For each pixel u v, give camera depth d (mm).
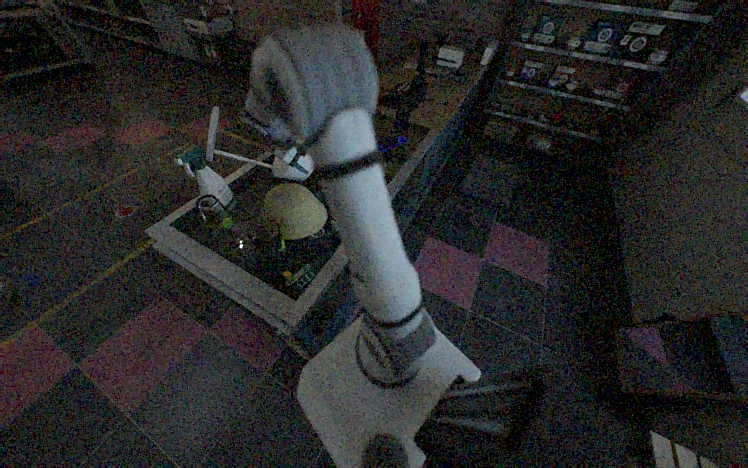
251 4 3517
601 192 2557
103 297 1600
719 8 1651
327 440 451
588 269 1925
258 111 414
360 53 210
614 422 241
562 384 260
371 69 217
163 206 2138
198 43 4034
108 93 3468
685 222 1626
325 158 238
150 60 4371
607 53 2148
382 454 378
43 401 1244
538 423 238
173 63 4331
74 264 1741
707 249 1422
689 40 1809
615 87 2265
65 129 2833
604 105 2266
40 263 1733
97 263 1755
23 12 3194
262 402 1284
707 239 1446
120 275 1704
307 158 911
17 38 3532
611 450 227
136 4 4634
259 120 470
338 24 213
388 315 320
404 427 468
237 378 1347
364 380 515
